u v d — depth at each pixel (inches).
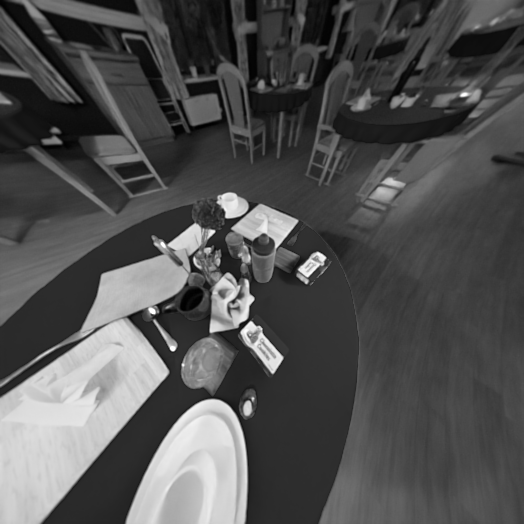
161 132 119.61
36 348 18.27
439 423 36.45
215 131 143.29
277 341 15.86
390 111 63.56
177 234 27.72
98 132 111.14
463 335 45.37
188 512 12.14
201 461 11.98
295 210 77.76
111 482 13.47
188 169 102.81
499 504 33.06
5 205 75.89
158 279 22.14
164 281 21.92
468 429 36.54
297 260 23.99
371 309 48.16
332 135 83.34
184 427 13.62
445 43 123.89
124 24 102.86
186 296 19.17
